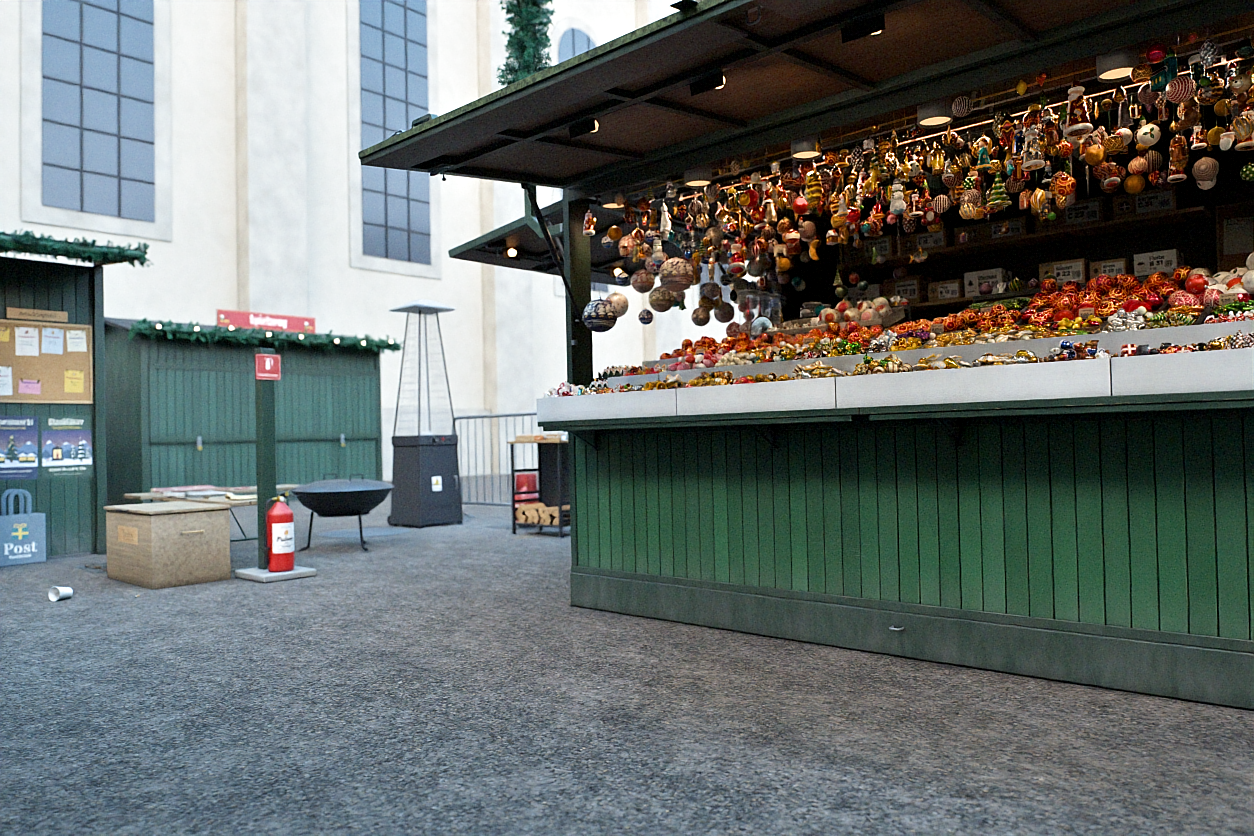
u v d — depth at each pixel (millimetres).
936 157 3365
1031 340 2869
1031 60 2854
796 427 3448
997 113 3225
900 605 3161
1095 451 2736
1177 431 2585
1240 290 2728
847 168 4118
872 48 2755
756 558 3583
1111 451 2705
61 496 6701
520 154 3657
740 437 3638
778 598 3498
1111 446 2705
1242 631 2477
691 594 3791
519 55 4460
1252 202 4449
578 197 4262
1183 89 2587
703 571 3766
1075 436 2775
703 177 3891
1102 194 4935
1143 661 2633
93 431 6882
